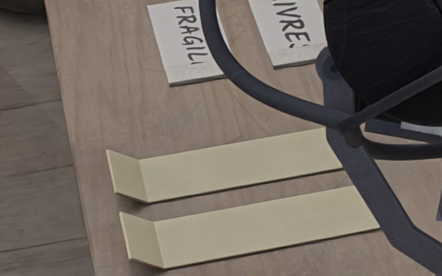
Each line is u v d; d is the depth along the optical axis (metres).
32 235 1.780
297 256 0.774
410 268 0.765
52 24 0.930
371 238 0.782
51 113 1.951
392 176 0.818
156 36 0.916
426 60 0.356
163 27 0.923
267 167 0.822
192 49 0.905
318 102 0.867
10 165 1.876
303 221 0.790
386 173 0.820
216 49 0.384
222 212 0.796
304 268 0.767
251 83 0.377
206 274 0.765
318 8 0.934
